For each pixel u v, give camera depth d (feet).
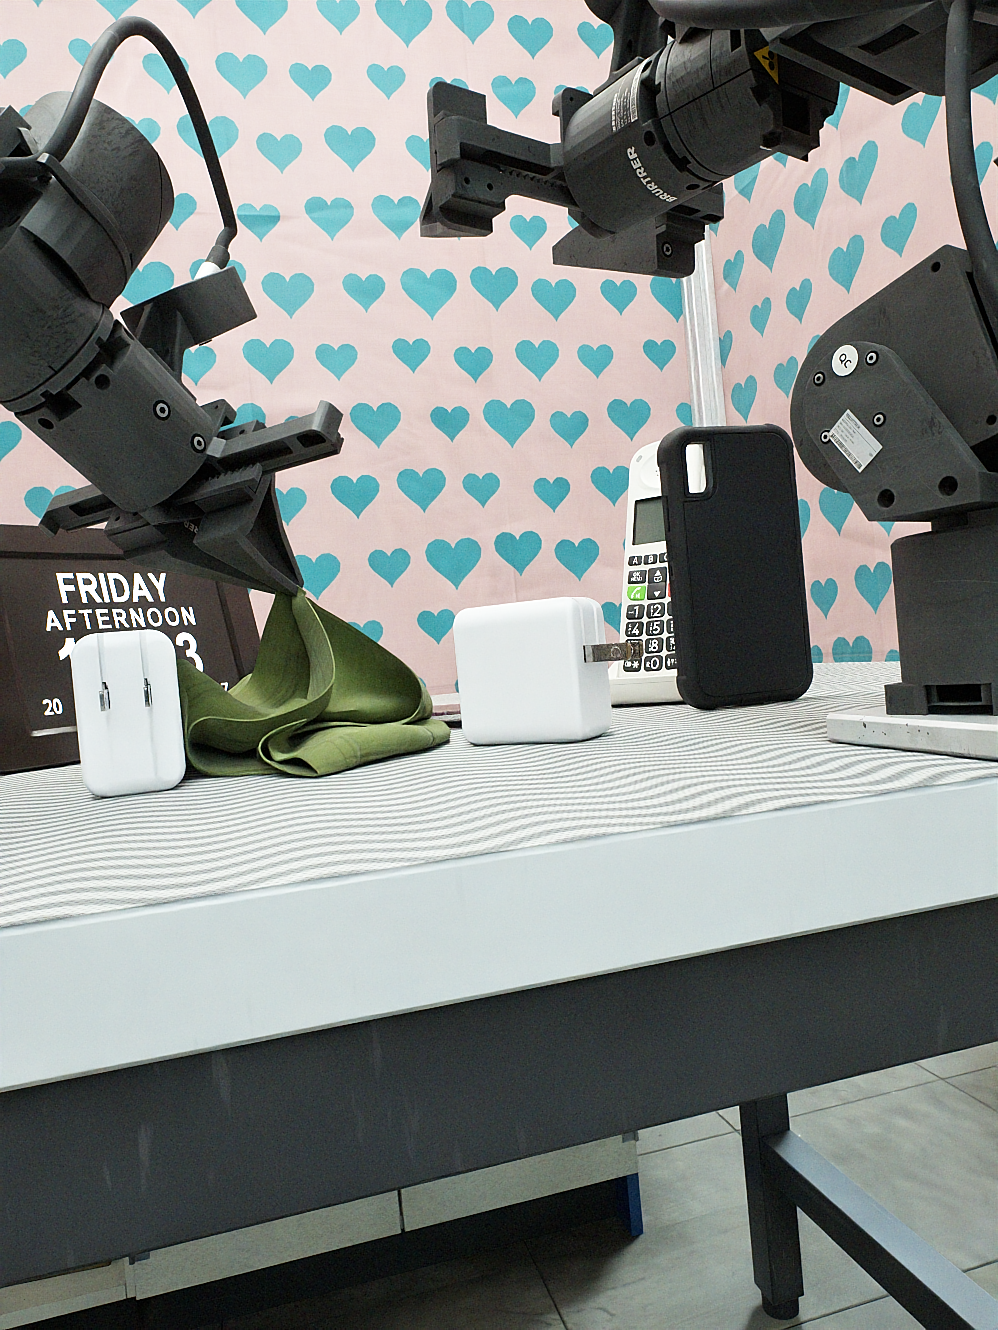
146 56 3.146
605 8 1.318
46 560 1.832
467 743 1.474
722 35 1.117
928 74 1.030
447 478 3.416
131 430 1.216
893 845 0.756
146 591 1.972
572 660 1.310
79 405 1.177
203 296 1.361
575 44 3.569
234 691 1.734
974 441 0.897
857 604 2.962
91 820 1.001
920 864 0.763
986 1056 5.520
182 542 1.404
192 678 1.449
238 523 1.312
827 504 3.063
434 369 3.406
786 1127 3.579
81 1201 0.618
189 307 1.353
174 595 2.019
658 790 0.862
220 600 2.100
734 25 0.621
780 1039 0.763
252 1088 0.649
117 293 1.229
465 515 3.433
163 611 1.987
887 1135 4.778
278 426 1.273
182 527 1.408
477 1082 0.693
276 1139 0.653
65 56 3.077
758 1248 3.628
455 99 1.352
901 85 1.143
